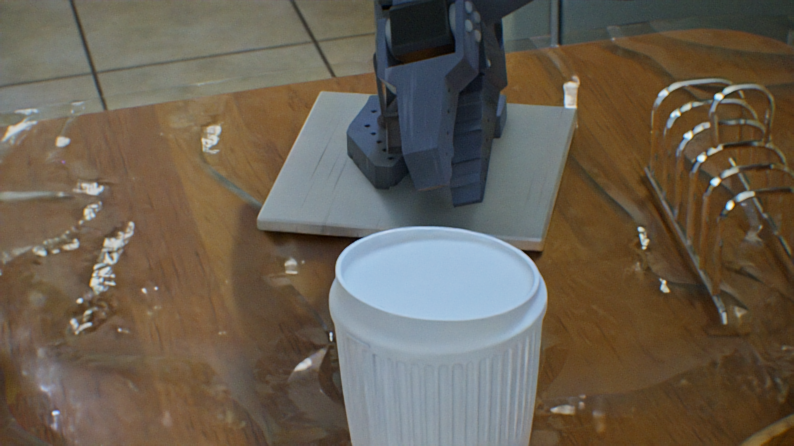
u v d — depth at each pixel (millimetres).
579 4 2491
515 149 1256
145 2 3326
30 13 3308
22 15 3302
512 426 906
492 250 929
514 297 895
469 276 911
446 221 1185
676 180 1165
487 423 893
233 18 3261
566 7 2490
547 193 1209
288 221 1193
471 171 992
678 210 1174
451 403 882
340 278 890
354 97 1321
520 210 1194
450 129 958
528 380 904
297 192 1219
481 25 998
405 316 864
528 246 1169
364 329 878
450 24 969
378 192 1216
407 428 893
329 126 1289
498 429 899
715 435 1020
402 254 928
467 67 964
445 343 866
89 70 3121
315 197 1214
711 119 1119
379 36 983
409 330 866
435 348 866
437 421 887
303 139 1275
